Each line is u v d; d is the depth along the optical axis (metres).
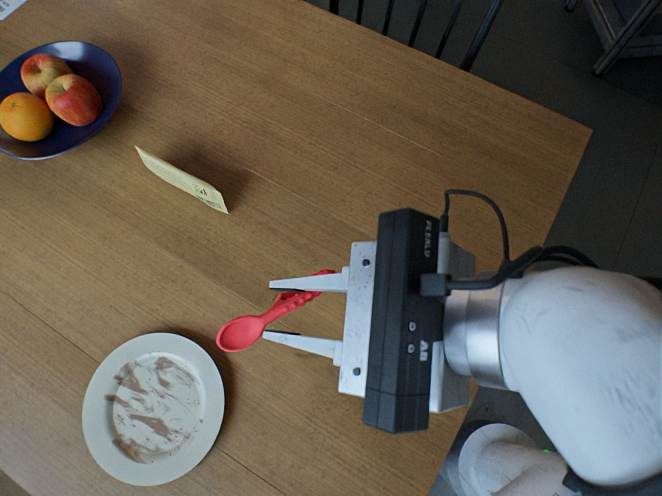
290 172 0.672
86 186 0.671
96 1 0.810
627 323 0.172
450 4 1.783
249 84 0.733
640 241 1.408
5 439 0.545
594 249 1.402
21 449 0.541
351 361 0.306
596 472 0.171
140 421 0.545
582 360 0.176
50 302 0.608
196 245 0.633
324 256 0.624
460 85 0.724
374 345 0.237
